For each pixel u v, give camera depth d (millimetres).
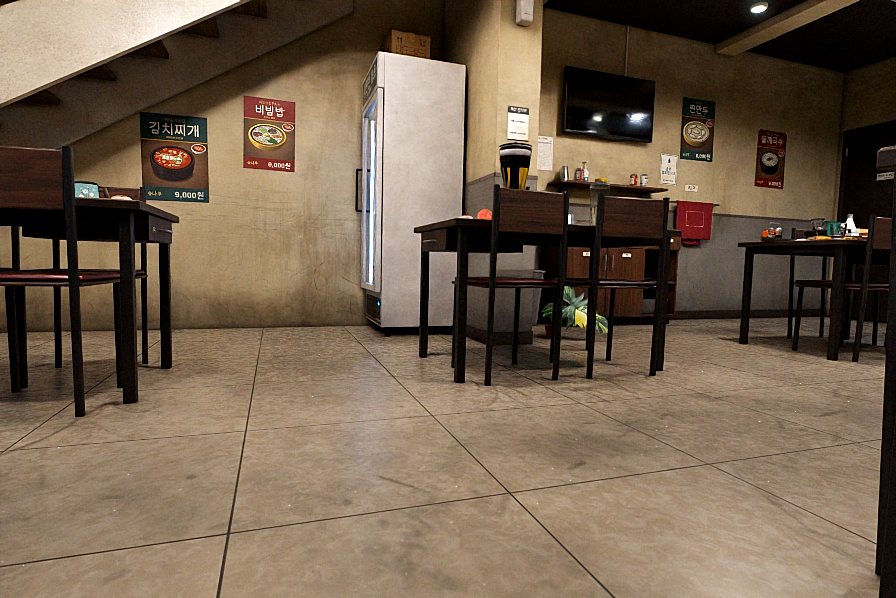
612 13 4405
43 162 1511
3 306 3242
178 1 2659
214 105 3552
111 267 3423
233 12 3505
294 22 3640
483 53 3285
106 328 3441
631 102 4588
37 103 3181
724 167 5132
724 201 5168
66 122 3238
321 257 3878
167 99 3454
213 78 3536
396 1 3913
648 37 4705
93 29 2546
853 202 5516
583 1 4216
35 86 2486
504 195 2078
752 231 5324
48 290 3315
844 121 5604
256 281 3736
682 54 4849
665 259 2487
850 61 5294
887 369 854
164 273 2293
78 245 3350
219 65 3503
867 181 5385
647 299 4511
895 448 760
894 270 844
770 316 5497
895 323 843
